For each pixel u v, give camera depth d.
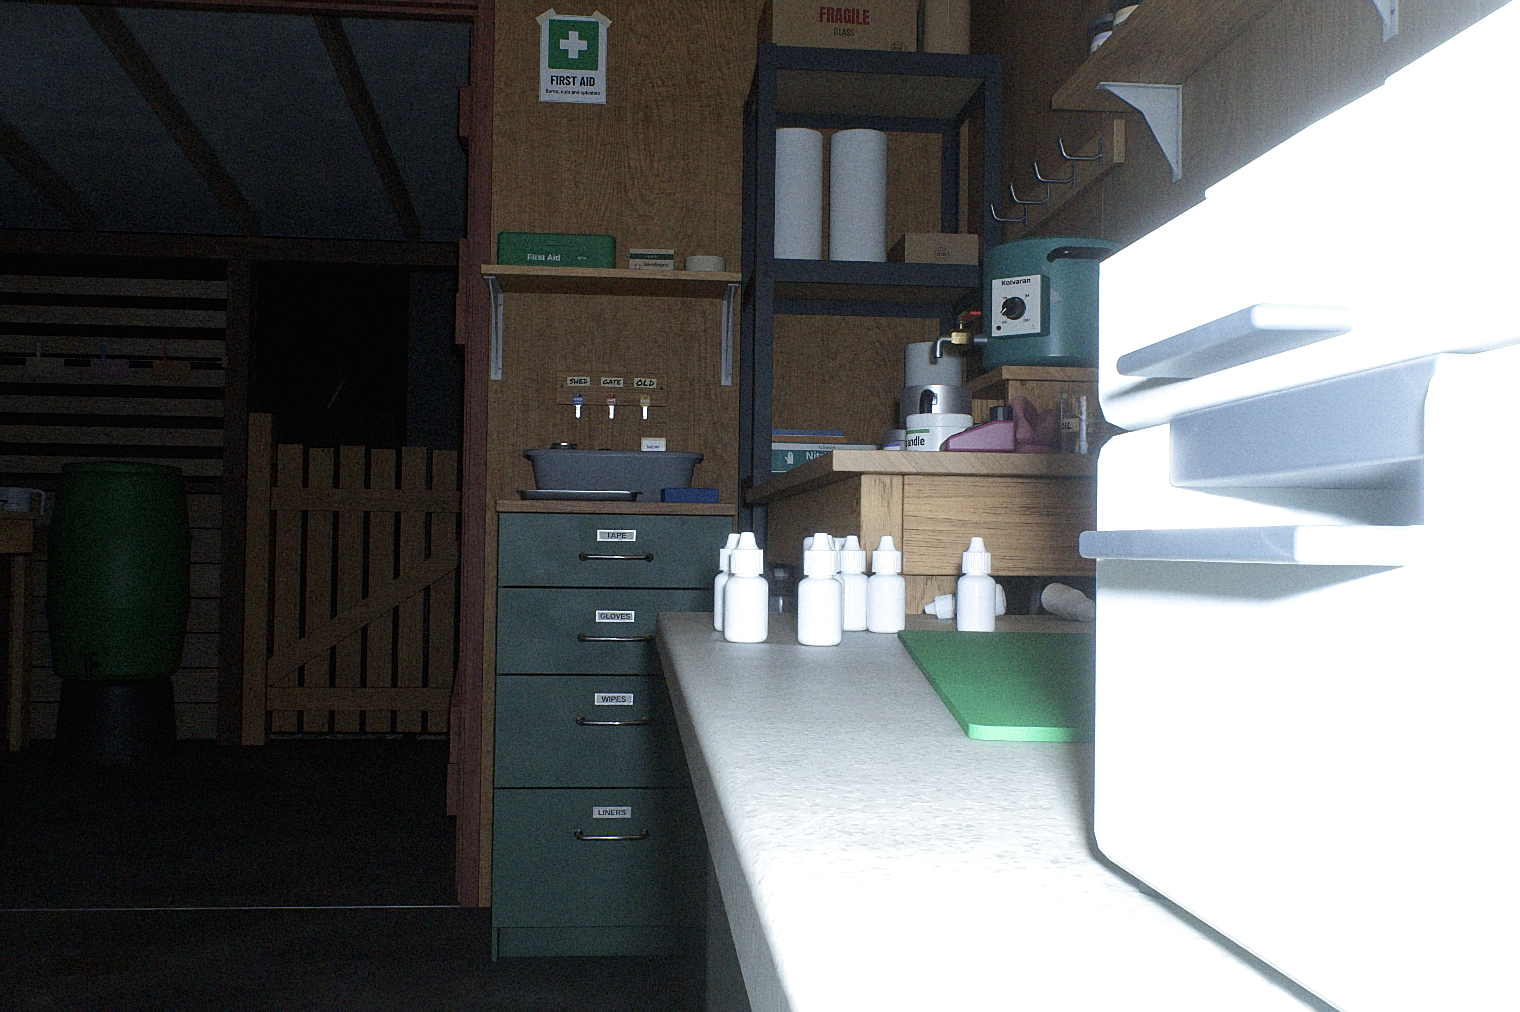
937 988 0.174
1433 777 0.134
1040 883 0.229
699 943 2.762
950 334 1.923
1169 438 0.209
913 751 0.377
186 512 5.255
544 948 2.736
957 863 0.243
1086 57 2.399
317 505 5.532
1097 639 0.231
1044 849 0.255
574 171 3.155
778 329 3.189
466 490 3.147
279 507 5.519
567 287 3.061
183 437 5.579
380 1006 2.431
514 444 3.130
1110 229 2.264
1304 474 0.172
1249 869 0.174
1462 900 0.129
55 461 5.533
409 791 4.528
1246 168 0.202
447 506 5.577
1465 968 0.129
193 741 5.578
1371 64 1.466
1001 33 2.964
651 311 3.164
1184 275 0.197
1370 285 0.147
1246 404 0.181
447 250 5.599
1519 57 0.123
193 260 5.563
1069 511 1.241
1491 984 0.125
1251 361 0.176
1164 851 0.201
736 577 0.791
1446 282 0.133
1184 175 1.962
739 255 3.184
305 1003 2.441
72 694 5.029
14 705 5.263
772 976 0.204
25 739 5.308
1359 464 0.154
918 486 1.230
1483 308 0.129
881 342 3.209
